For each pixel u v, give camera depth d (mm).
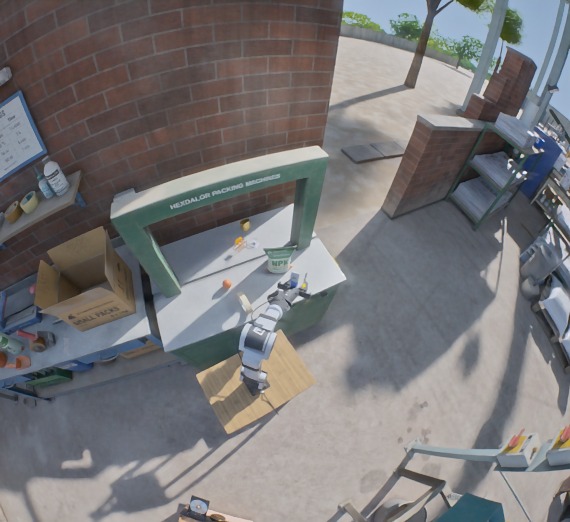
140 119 822
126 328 975
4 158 514
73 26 368
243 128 1102
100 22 422
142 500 933
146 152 954
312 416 1479
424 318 1950
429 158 2037
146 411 1389
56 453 945
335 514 1001
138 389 1480
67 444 1039
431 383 1592
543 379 1413
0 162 508
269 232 1411
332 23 790
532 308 1949
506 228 2802
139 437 1254
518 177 2261
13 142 507
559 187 2562
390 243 2453
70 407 1250
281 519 982
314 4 689
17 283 946
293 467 1245
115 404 1371
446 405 1463
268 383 919
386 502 1010
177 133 963
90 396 1358
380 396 1559
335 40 872
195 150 1077
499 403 1384
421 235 2554
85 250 917
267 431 1403
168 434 1312
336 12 744
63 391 1195
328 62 967
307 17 738
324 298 1400
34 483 631
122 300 913
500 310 1977
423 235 2556
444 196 2969
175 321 1063
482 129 2012
